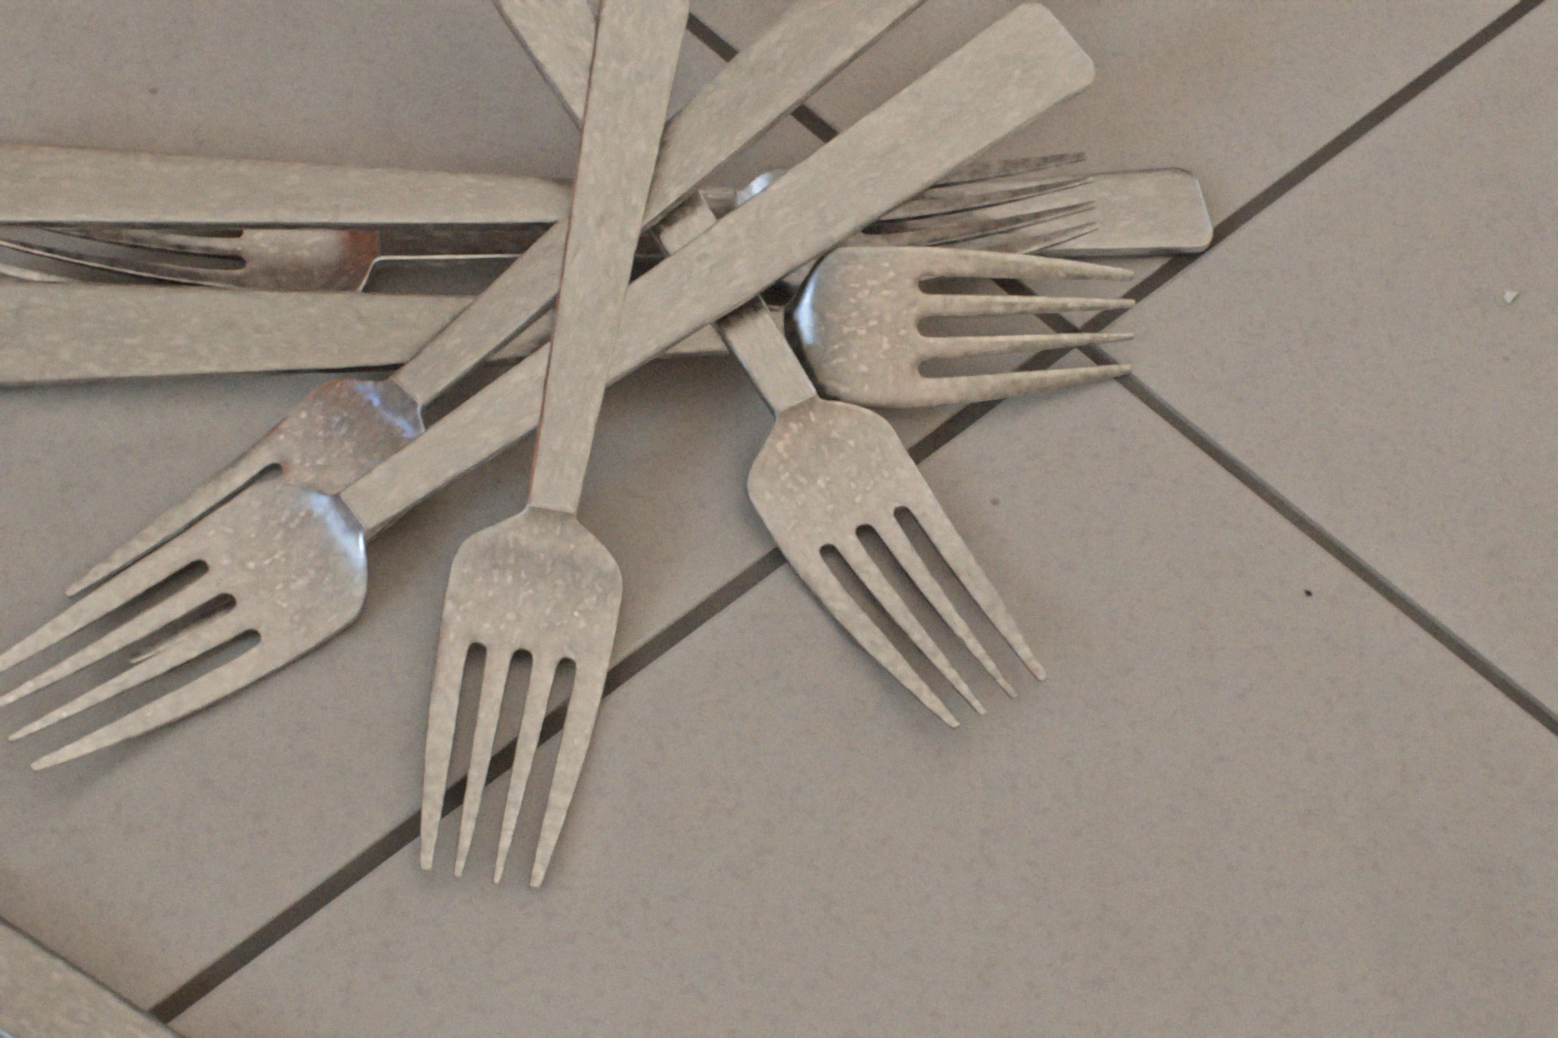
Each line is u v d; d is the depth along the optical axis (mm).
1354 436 426
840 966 366
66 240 429
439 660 385
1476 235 452
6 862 366
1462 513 418
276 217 414
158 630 383
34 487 401
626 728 385
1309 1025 366
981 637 399
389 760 379
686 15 418
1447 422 429
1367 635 404
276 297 409
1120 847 380
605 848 374
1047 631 400
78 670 376
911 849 377
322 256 427
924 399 416
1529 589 411
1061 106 463
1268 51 474
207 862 368
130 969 358
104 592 382
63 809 371
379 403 404
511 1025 357
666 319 402
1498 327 441
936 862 376
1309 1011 368
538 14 426
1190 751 390
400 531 402
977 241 437
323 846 371
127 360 408
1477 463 424
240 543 390
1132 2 478
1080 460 419
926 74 420
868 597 401
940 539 403
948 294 415
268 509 392
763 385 406
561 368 397
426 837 368
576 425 394
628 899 369
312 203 416
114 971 358
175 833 370
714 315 404
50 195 411
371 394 405
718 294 404
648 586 399
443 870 370
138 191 414
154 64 452
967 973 367
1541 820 388
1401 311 441
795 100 416
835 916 370
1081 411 425
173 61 453
